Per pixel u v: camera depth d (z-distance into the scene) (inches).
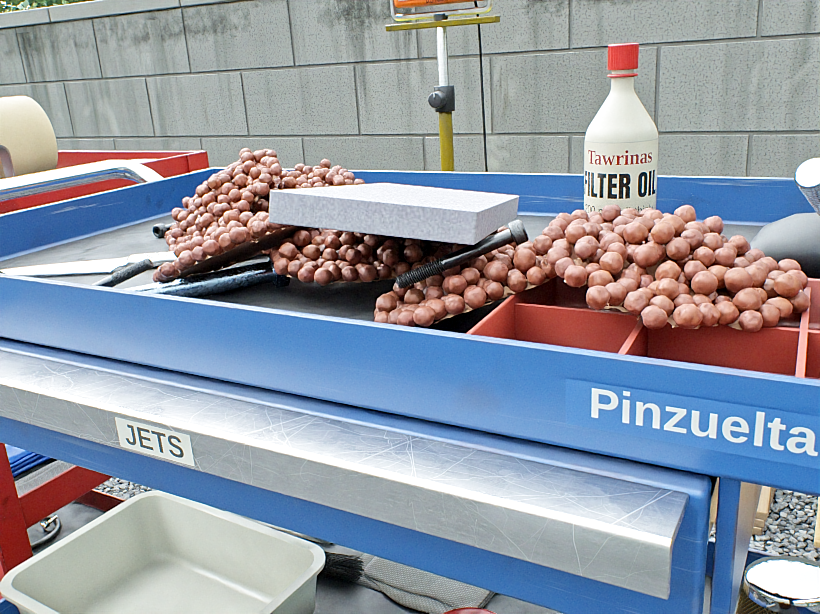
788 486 10.87
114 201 31.37
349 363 14.16
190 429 14.56
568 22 69.48
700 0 63.73
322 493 13.29
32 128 43.82
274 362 15.10
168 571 32.14
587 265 14.88
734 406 10.86
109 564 31.30
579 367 11.89
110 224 31.32
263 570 29.93
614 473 11.98
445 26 58.33
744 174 66.13
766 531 62.06
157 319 16.43
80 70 102.03
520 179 28.84
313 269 19.20
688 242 14.88
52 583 29.24
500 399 12.78
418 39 77.25
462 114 77.22
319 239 20.94
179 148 97.57
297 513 15.77
